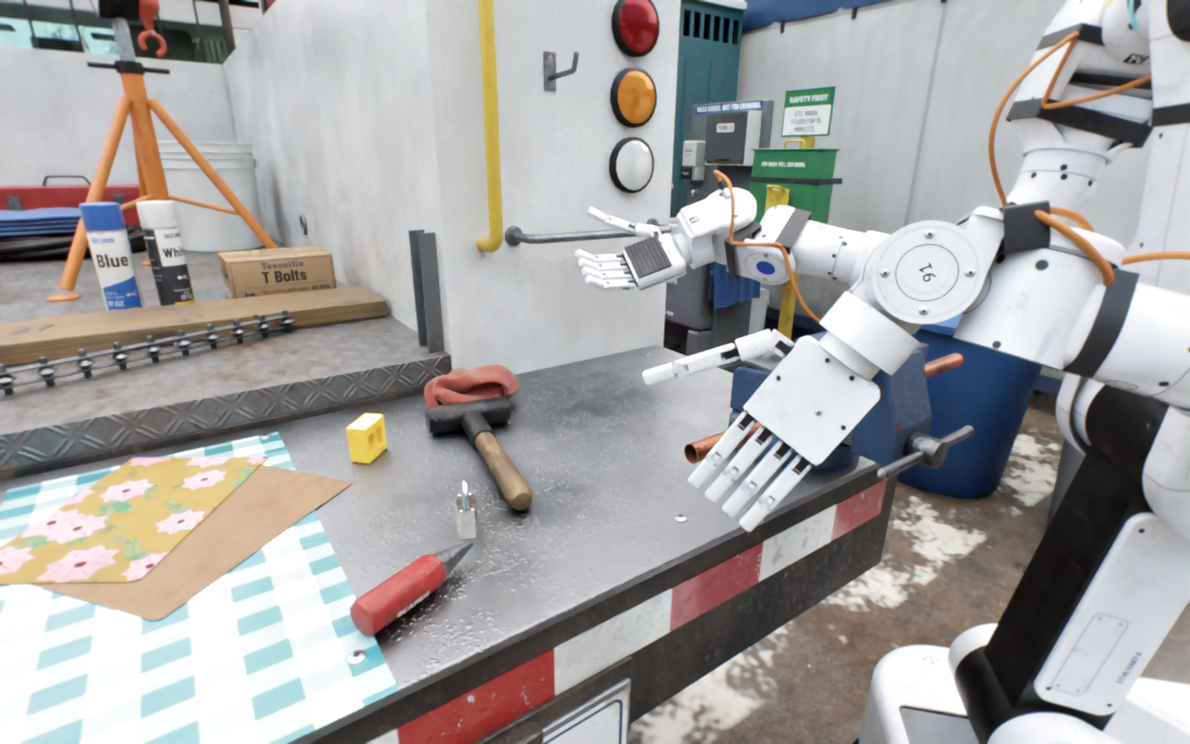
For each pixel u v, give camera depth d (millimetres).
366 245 1385
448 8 899
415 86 969
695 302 3260
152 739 421
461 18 913
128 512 684
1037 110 728
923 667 1023
